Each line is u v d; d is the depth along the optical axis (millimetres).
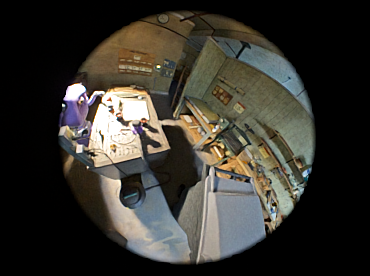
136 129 728
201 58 1346
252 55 1575
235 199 494
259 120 1335
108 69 1511
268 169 1258
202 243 258
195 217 496
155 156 834
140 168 937
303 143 670
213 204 426
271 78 922
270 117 1148
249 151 1598
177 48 2009
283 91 829
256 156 1473
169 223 892
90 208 501
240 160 1195
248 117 1511
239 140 1631
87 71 1081
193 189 788
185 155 1857
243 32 822
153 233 708
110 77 1745
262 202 881
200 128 2162
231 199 484
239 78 1444
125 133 714
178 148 1900
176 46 1933
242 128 1667
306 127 601
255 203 518
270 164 1225
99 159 464
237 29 838
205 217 378
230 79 1620
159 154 841
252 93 1324
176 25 1268
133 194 686
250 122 1496
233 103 1723
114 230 490
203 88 2153
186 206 716
